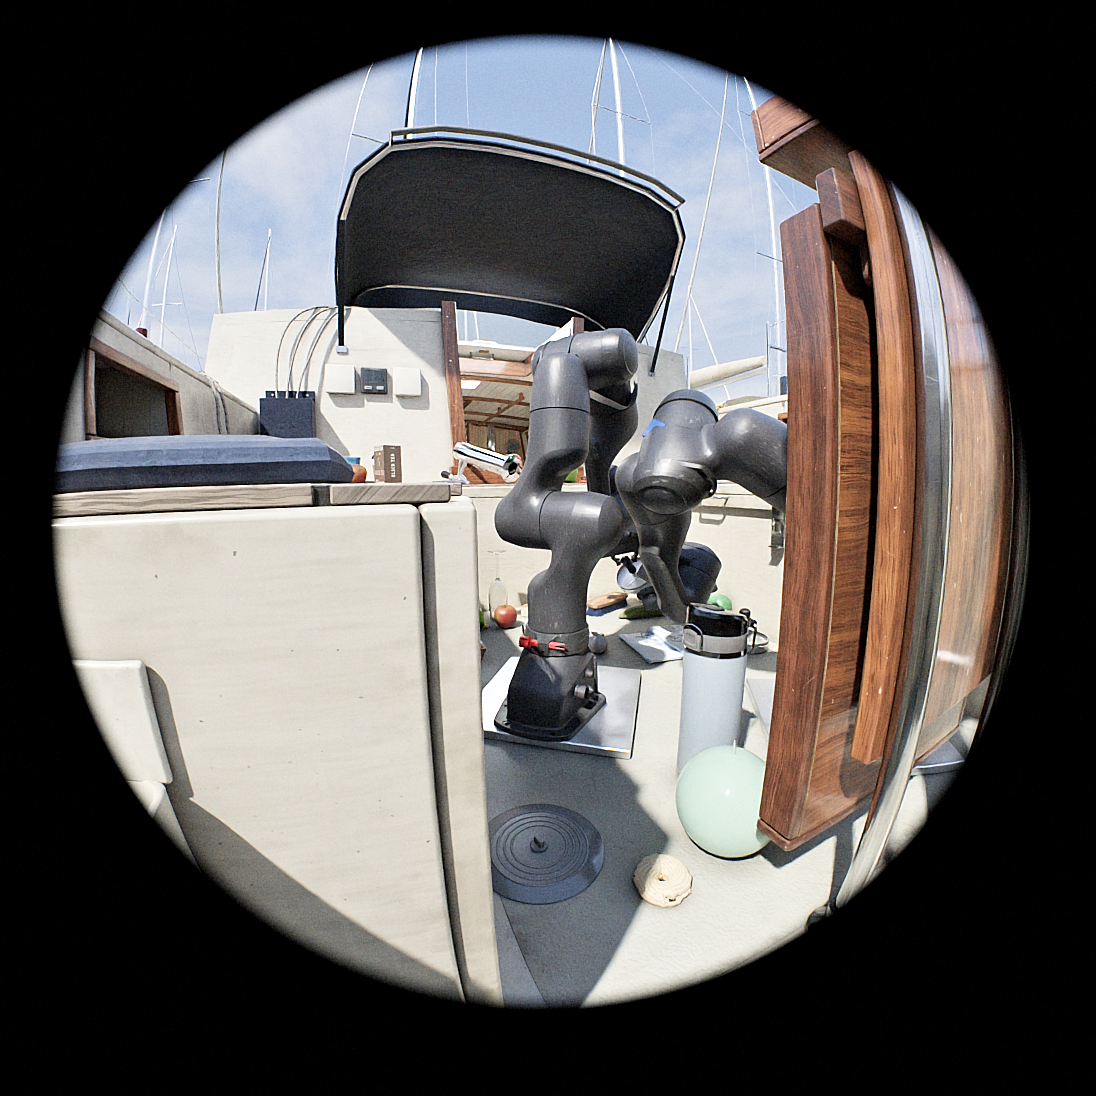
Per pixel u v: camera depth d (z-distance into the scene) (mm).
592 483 983
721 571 1239
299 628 124
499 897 389
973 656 349
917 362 259
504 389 3261
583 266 2298
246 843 121
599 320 2768
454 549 145
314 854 130
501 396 3507
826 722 321
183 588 112
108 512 112
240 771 120
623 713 725
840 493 301
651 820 493
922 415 258
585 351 768
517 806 525
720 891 381
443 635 146
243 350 1614
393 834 139
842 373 293
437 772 149
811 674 311
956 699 343
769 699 746
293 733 125
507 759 626
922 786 476
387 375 1829
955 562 309
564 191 1684
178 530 110
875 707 283
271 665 122
